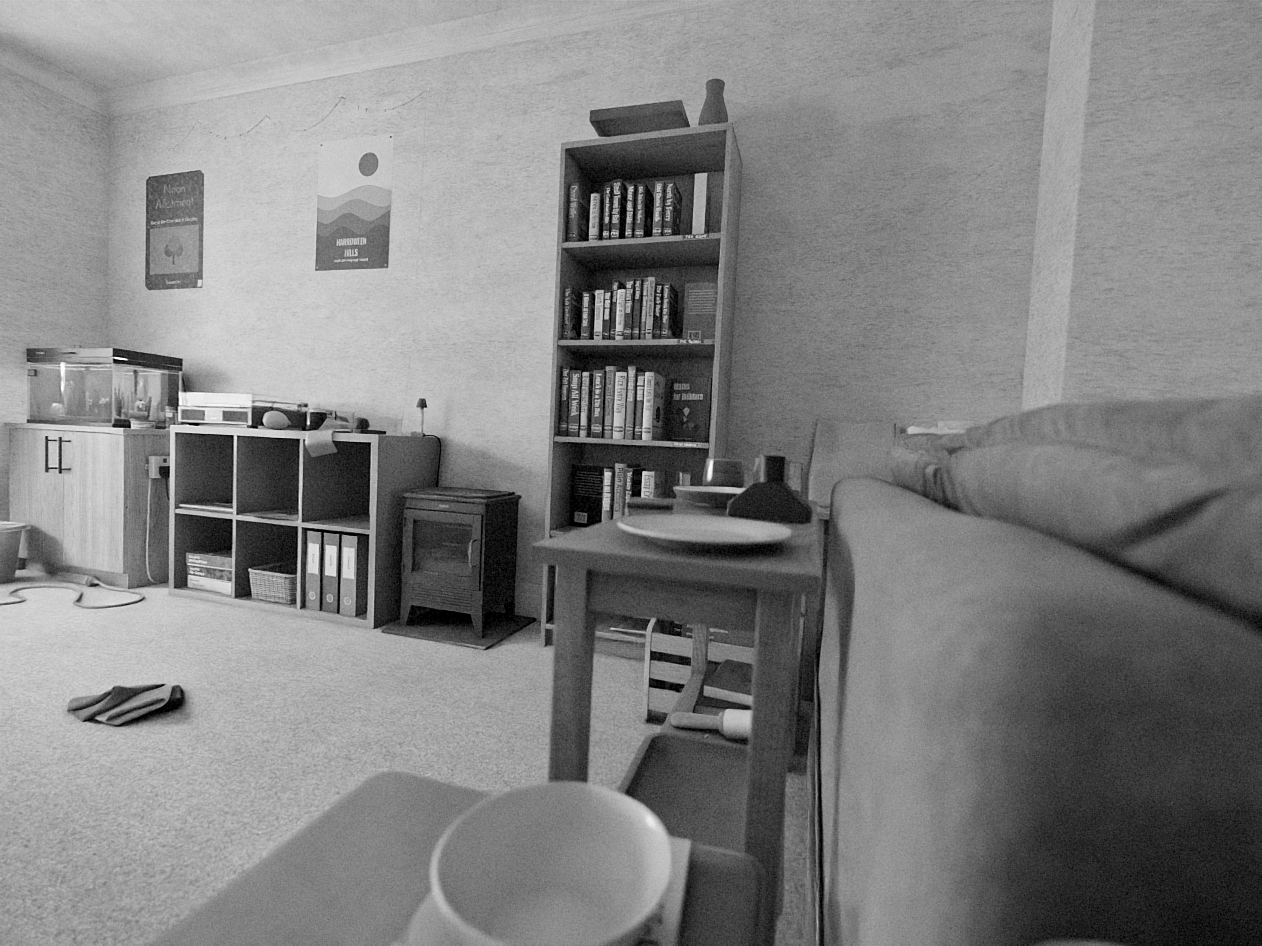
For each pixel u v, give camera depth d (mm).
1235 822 183
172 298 3046
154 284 3080
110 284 3183
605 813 456
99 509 2616
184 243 3005
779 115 2104
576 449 2295
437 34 2469
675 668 1544
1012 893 201
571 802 464
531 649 2096
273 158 2813
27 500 2767
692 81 2194
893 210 2001
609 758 1392
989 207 1915
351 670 1835
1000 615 217
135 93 3019
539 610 2440
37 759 1276
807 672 1765
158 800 1157
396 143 2599
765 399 2151
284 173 2795
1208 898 185
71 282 3032
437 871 368
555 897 422
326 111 2709
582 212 2107
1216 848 184
